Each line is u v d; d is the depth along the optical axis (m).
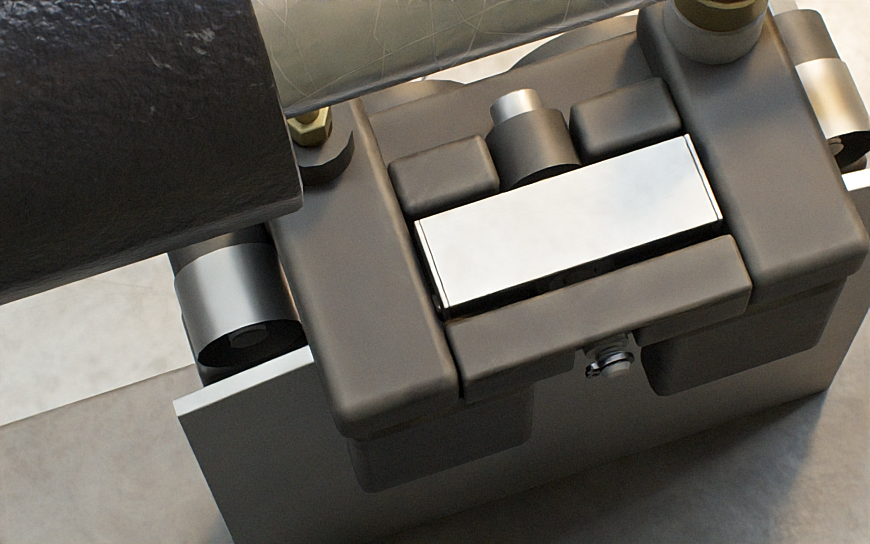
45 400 0.604
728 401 0.569
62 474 0.588
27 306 0.613
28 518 0.585
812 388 0.586
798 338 0.452
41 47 0.177
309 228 0.414
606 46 0.442
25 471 0.589
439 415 0.419
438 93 0.440
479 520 0.582
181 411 0.437
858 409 0.591
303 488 0.513
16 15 0.177
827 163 0.417
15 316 0.612
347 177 0.417
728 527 0.580
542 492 0.584
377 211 0.415
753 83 0.422
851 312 0.529
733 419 0.589
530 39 0.199
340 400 0.403
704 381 0.458
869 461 0.586
